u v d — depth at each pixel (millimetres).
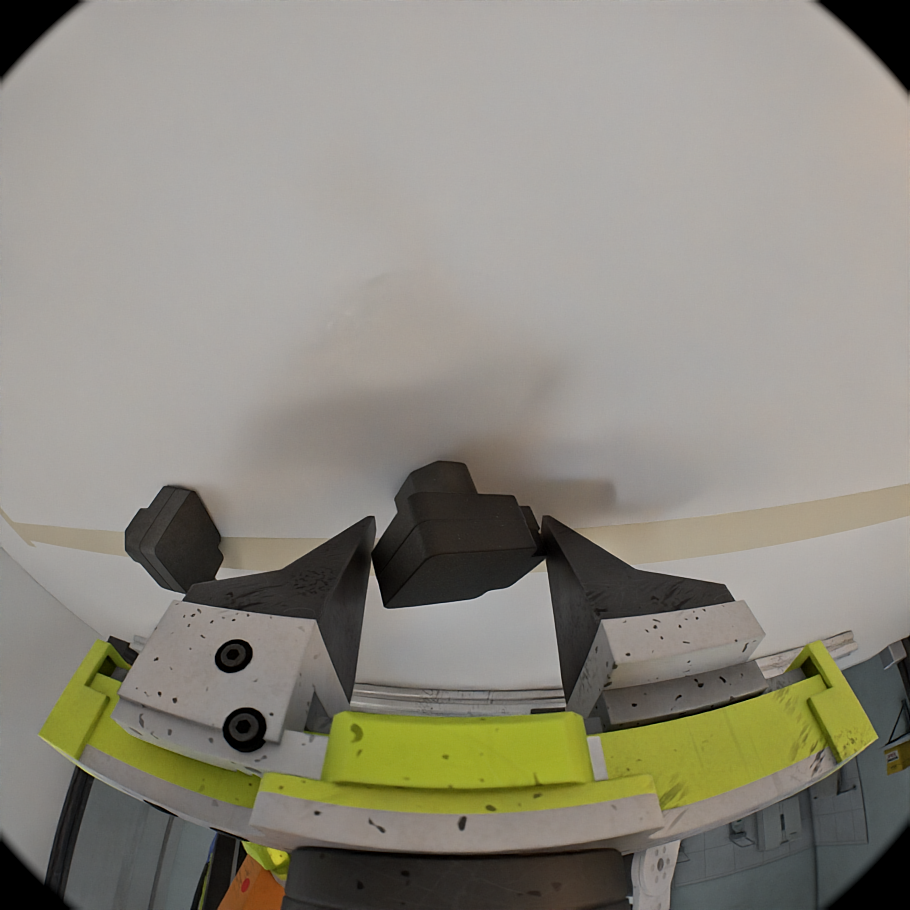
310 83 61
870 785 768
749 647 64
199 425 133
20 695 304
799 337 86
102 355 114
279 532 172
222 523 174
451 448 129
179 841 769
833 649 219
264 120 66
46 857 187
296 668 63
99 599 332
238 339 108
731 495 129
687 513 138
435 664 263
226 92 60
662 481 129
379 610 211
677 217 74
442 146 71
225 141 69
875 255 62
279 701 57
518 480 135
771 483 123
